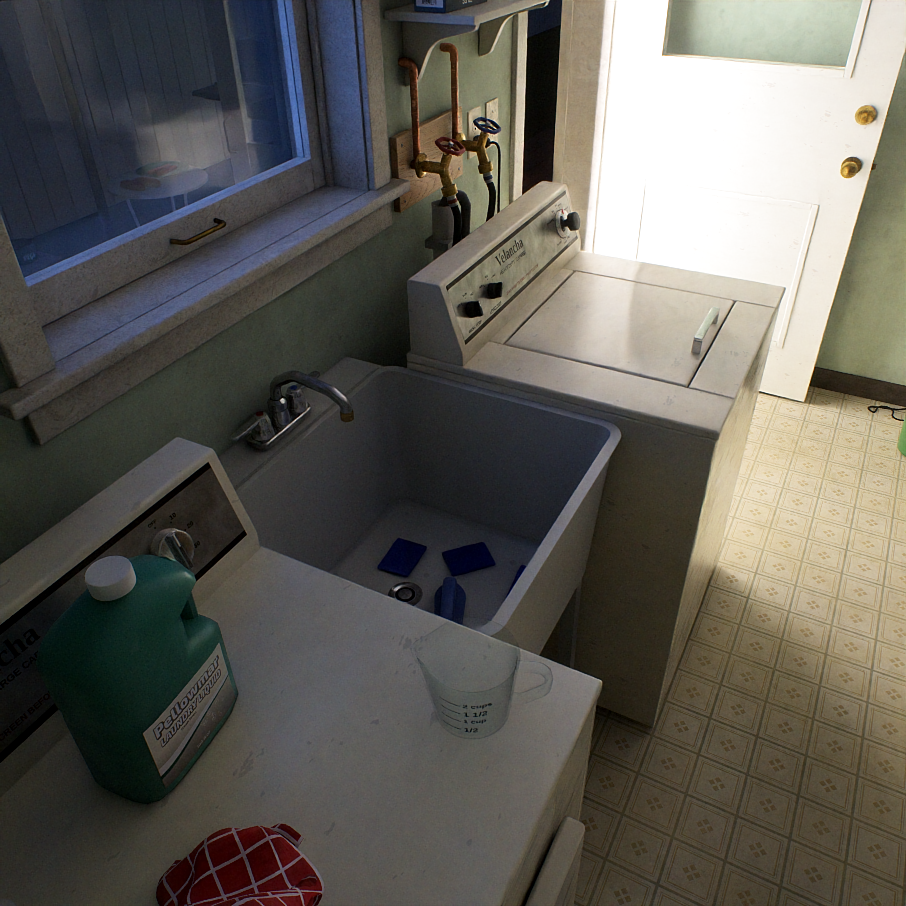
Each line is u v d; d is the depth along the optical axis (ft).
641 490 5.202
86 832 2.809
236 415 4.864
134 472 3.570
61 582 3.091
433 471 5.869
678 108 9.230
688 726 6.539
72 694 2.523
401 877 2.664
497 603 5.284
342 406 4.608
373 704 3.216
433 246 6.244
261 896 2.401
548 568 4.357
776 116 8.764
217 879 2.569
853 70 8.188
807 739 6.423
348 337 5.745
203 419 4.611
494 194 6.230
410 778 2.952
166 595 2.674
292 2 4.811
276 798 2.898
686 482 5.001
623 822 5.896
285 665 3.382
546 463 5.339
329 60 5.072
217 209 4.718
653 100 9.322
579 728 3.113
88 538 3.221
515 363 5.394
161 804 2.888
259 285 4.663
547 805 2.882
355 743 3.075
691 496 5.040
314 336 5.369
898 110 8.619
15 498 3.632
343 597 3.692
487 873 2.669
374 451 5.722
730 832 5.820
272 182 5.080
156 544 3.395
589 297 6.184
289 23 4.890
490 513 5.802
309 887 2.534
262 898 2.340
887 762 6.247
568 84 9.855
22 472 3.628
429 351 5.439
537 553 4.068
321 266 5.151
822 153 8.728
